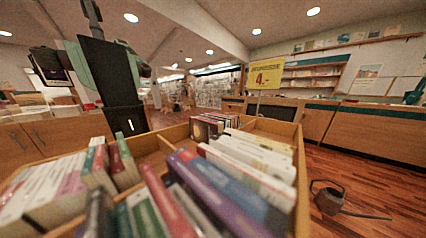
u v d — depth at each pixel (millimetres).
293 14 2077
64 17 1684
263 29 2651
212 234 109
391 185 991
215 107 5910
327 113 1635
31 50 439
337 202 717
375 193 917
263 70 588
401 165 1230
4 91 3034
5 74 3077
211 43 2458
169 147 343
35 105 853
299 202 148
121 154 202
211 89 6006
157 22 1931
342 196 722
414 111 1067
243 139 284
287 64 3120
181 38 2229
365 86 2349
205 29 2171
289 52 3185
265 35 2933
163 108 4820
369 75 2261
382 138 1292
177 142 524
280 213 99
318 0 1704
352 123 1459
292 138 578
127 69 608
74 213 159
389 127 1228
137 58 806
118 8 1565
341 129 1558
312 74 2958
